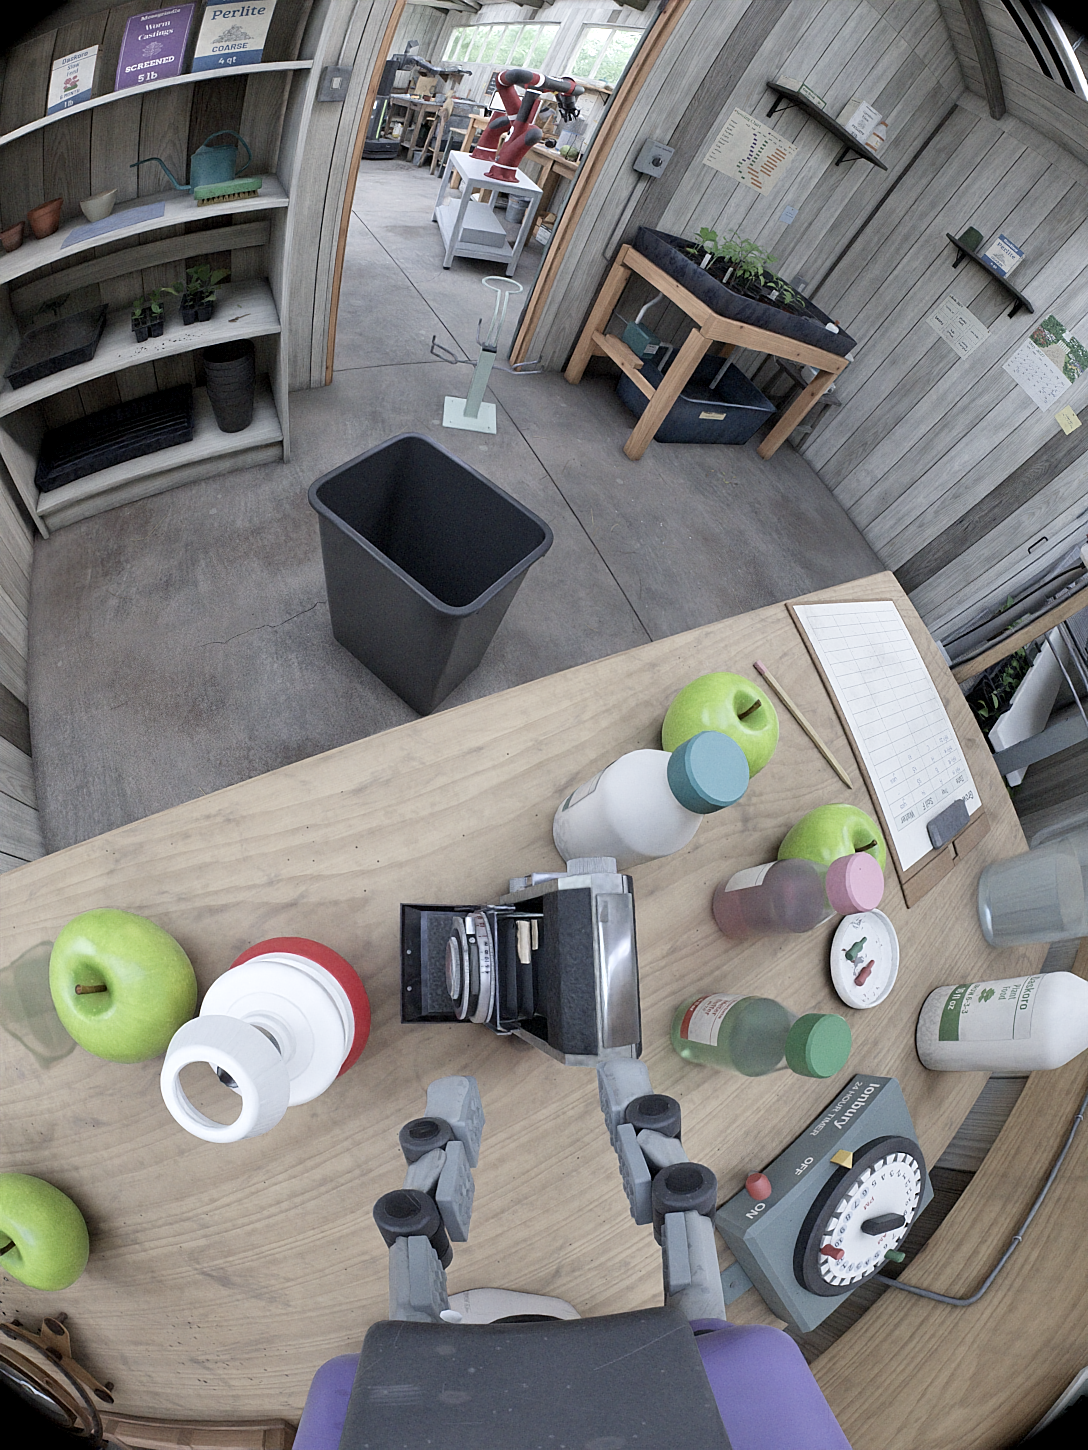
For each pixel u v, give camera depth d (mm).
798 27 487
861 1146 246
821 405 2301
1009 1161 232
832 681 462
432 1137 94
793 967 337
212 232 825
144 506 1197
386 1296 167
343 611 1085
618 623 1567
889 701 487
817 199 1381
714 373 2270
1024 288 1084
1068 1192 145
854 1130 252
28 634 944
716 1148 265
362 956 258
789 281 1890
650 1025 291
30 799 800
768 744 311
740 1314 203
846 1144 245
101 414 1076
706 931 328
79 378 740
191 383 1272
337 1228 183
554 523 1652
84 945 151
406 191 2952
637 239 1421
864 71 632
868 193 1334
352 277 2011
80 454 1052
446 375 1826
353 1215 190
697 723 313
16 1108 133
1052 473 1407
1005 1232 160
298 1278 157
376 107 2792
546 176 2271
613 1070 117
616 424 2023
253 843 260
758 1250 200
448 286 2197
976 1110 340
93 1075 170
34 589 986
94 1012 142
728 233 1540
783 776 401
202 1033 90
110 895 217
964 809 456
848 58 585
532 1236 212
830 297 1931
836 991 340
